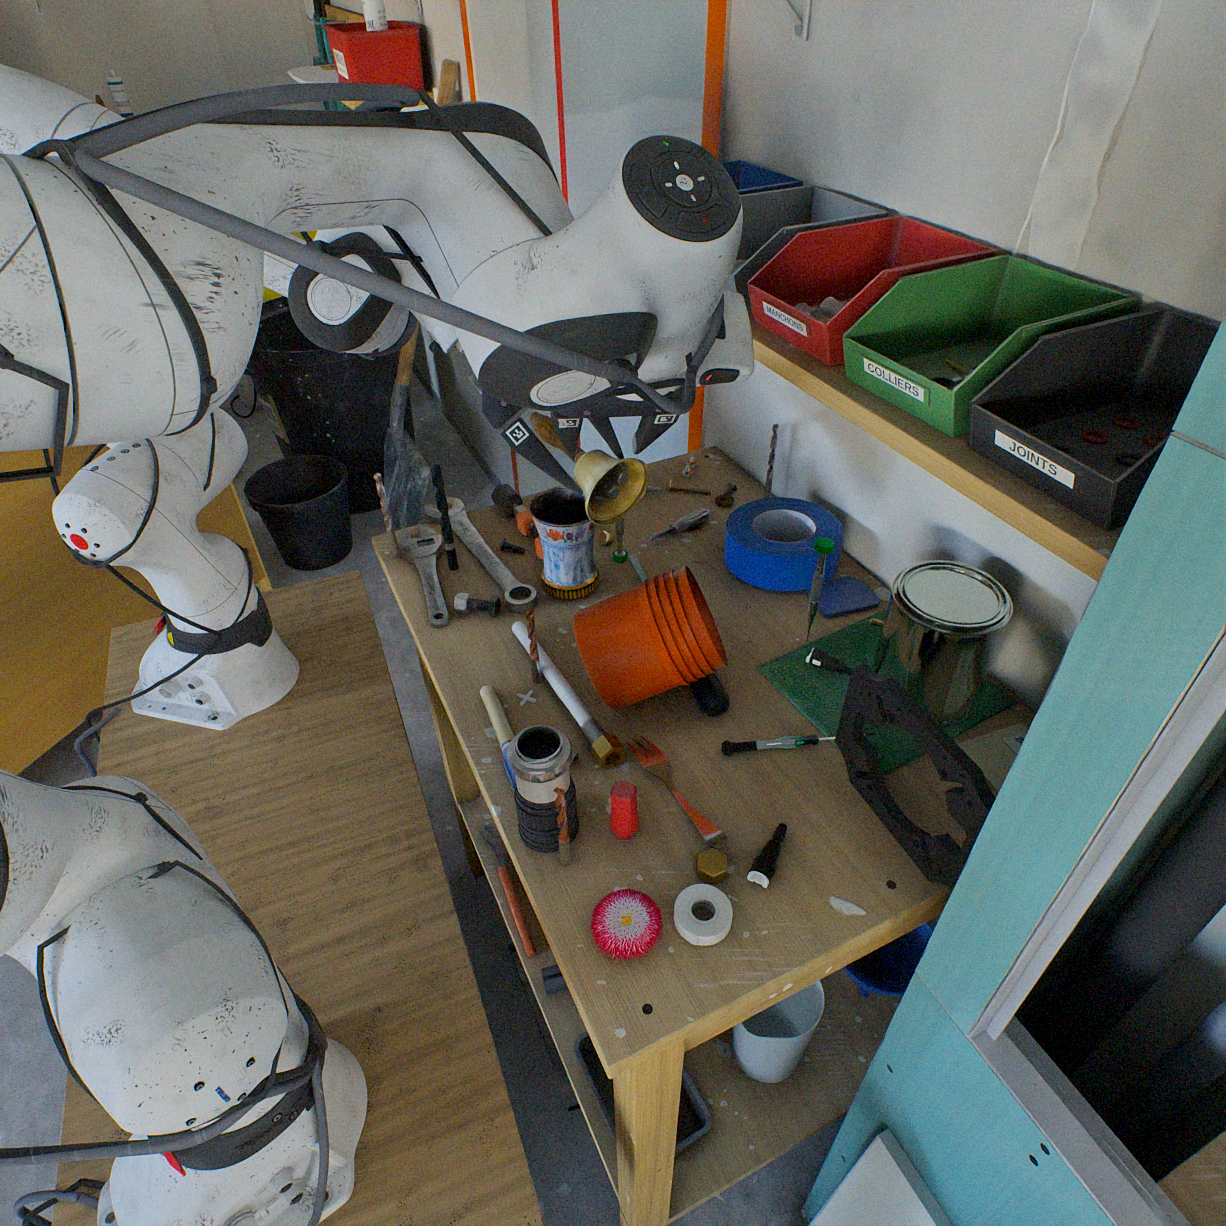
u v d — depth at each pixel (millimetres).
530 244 453
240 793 1011
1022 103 660
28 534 1562
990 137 695
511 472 2462
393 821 975
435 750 1847
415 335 2116
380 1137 720
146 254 306
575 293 448
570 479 858
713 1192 995
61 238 288
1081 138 626
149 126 315
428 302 312
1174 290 598
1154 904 668
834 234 768
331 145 412
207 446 950
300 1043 631
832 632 935
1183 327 586
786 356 725
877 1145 821
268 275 856
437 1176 697
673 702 856
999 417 550
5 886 381
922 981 682
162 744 1075
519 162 467
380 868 927
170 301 313
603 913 660
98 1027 431
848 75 816
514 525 1115
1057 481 524
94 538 847
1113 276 635
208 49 3267
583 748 811
